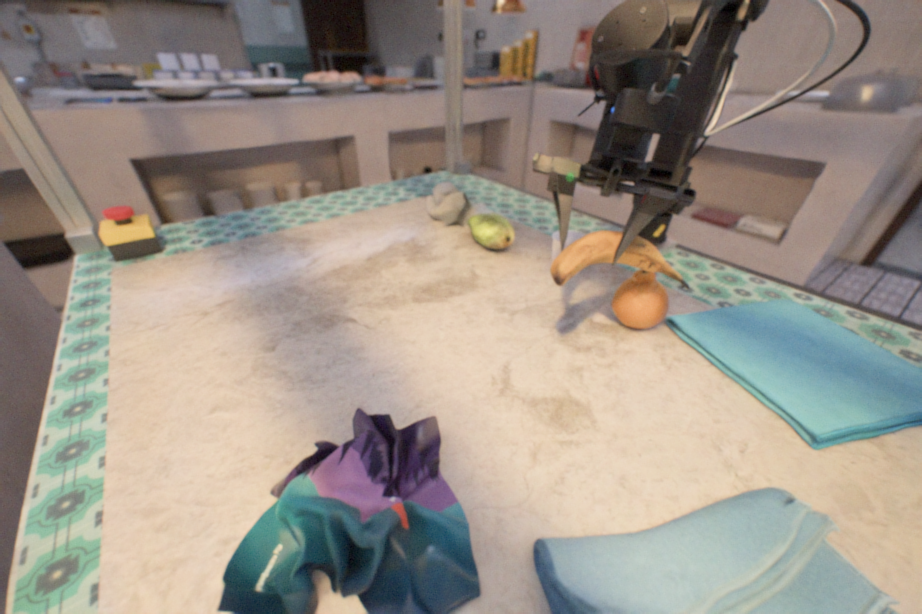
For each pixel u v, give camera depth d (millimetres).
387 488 303
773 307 526
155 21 3887
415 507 286
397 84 2579
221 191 2353
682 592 231
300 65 7130
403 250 696
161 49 3997
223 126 1951
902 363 433
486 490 316
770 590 237
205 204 2359
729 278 625
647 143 379
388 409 387
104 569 268
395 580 253
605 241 402
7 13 3347
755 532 262
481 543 282
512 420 377
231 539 283
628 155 371
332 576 261
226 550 277
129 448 347
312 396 400
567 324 511
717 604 231
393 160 2993
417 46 5390
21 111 590
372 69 5633
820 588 244
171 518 295
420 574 262
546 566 239
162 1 3857
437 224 802
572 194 389
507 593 256
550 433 364
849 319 531
